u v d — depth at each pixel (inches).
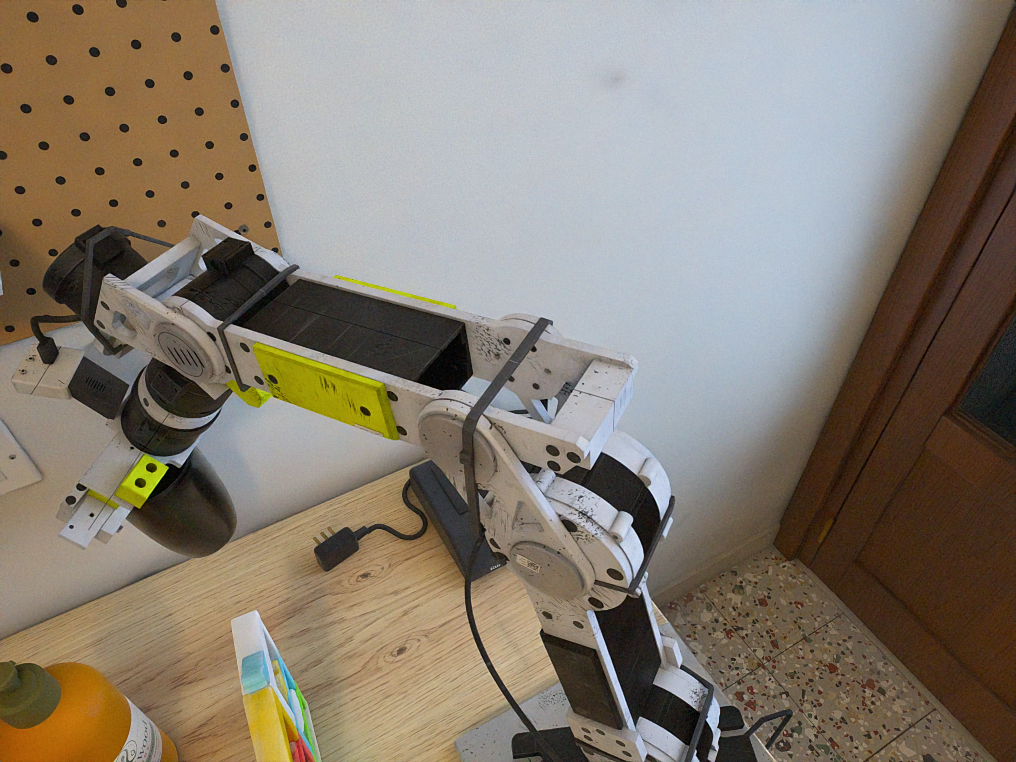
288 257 25.72
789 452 60.53
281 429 30.65
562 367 14.43
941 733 59.50
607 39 26.66
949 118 41.19
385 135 24.66
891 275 49.72
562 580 14.39
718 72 30.36
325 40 21.77
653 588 64.57
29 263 20.70
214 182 21.89
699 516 59.48
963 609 55.67
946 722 60.11
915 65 36.64
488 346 15.12
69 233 20.74
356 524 33.10
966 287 45.83
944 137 42.17
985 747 58.07
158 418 20.17
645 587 18.32
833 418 58.73
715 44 29.34
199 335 15.73
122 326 17.60
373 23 22.16
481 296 31.62
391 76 23.48
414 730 26.74
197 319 15.73
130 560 31.03
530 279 32.47
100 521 20.81
